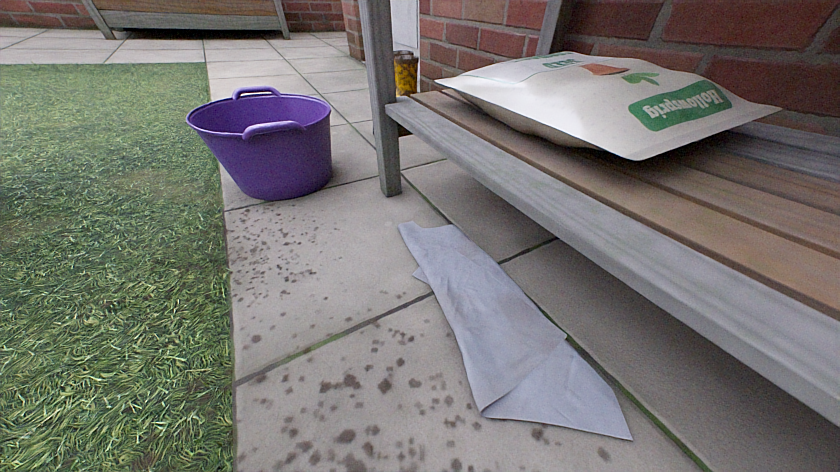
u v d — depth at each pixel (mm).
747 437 370
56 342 458
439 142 474
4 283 543
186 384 408
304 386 401
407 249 610
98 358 438
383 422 369
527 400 385
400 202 747
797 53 498
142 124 1104
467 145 463
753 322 221
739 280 251
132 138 1010
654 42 635
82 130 1044
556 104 401
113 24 2257
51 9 2429
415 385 401
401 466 337
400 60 1124
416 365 422
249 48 2334
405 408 380
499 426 367
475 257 577
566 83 418
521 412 374
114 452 355
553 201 340
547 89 424
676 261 266
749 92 547
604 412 377
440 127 523
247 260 583
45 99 1258
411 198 762
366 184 815
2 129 1019
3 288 535
